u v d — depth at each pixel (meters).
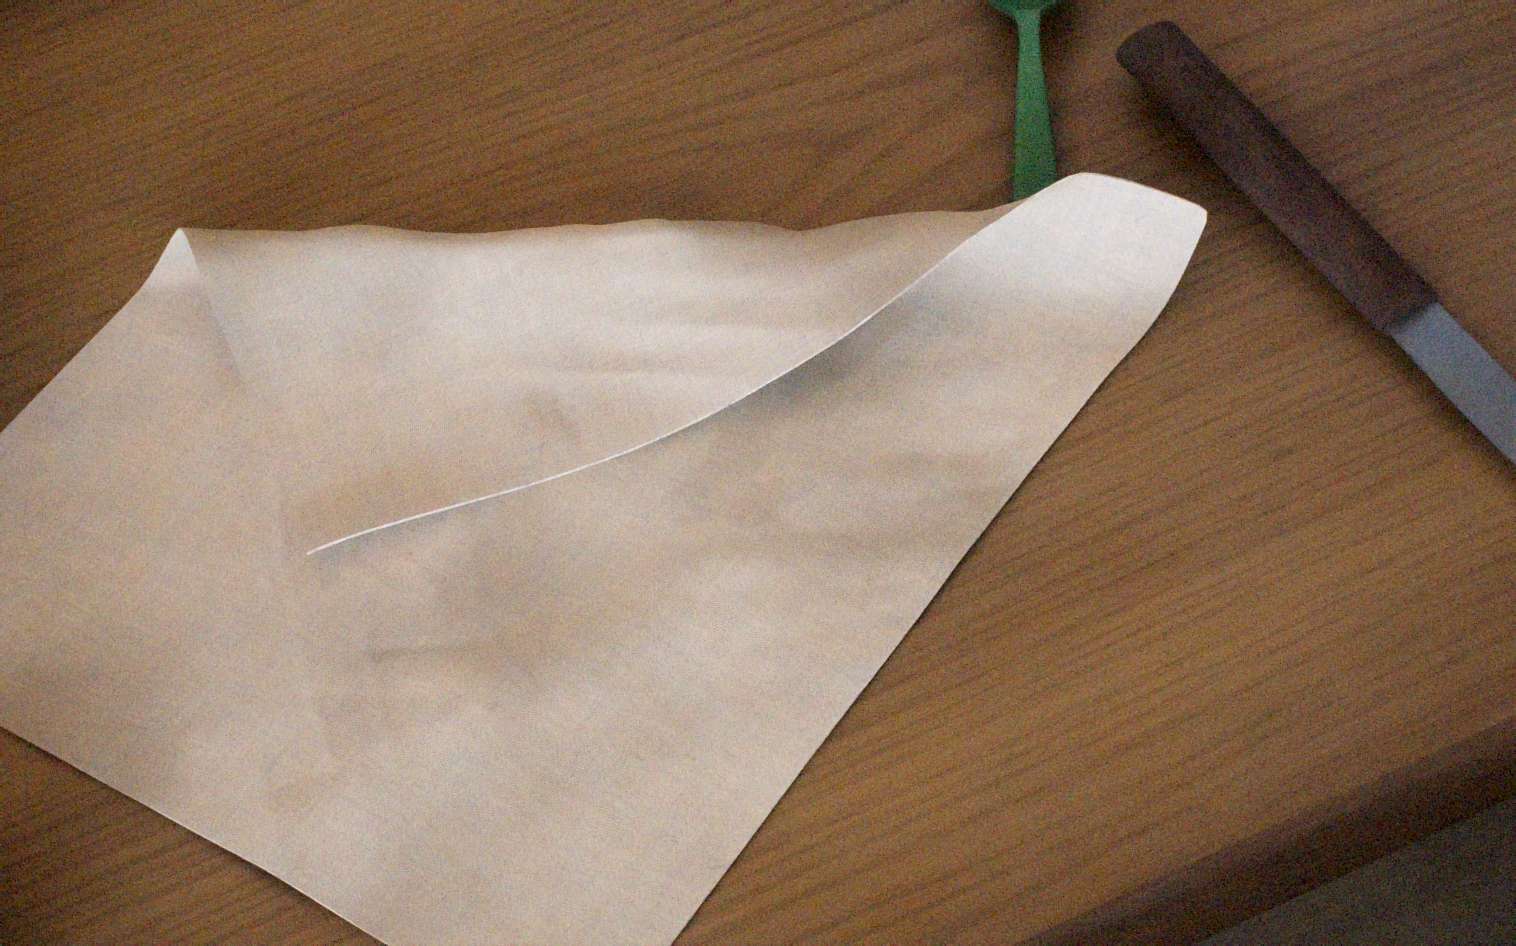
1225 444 0.819
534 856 0.770
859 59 0.929
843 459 0.833
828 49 0.934
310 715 0.807
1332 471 0.809
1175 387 0.834
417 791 0.785
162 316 0.904
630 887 0.761
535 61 0.950
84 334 0.906
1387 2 0.911
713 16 0.950
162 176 0.943
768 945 0.746
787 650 0.797
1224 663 0.777
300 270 0.887
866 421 0.840
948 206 0.887
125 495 0.864
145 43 0.981
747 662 0.797
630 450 0.845
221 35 0.978
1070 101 0.906
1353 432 0.816
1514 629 0.770
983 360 0.847
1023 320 0.855
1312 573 0.790
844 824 0.764
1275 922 1.559
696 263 0.867
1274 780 0.754
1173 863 0.744
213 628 0.830
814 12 0.945
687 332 0.859
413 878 0.771
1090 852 0.749
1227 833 0.747
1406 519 0.796
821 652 0.796
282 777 0.796
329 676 0.814
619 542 0.826
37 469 0.875
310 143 0.942
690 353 0.856
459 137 0.934
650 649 0.802
